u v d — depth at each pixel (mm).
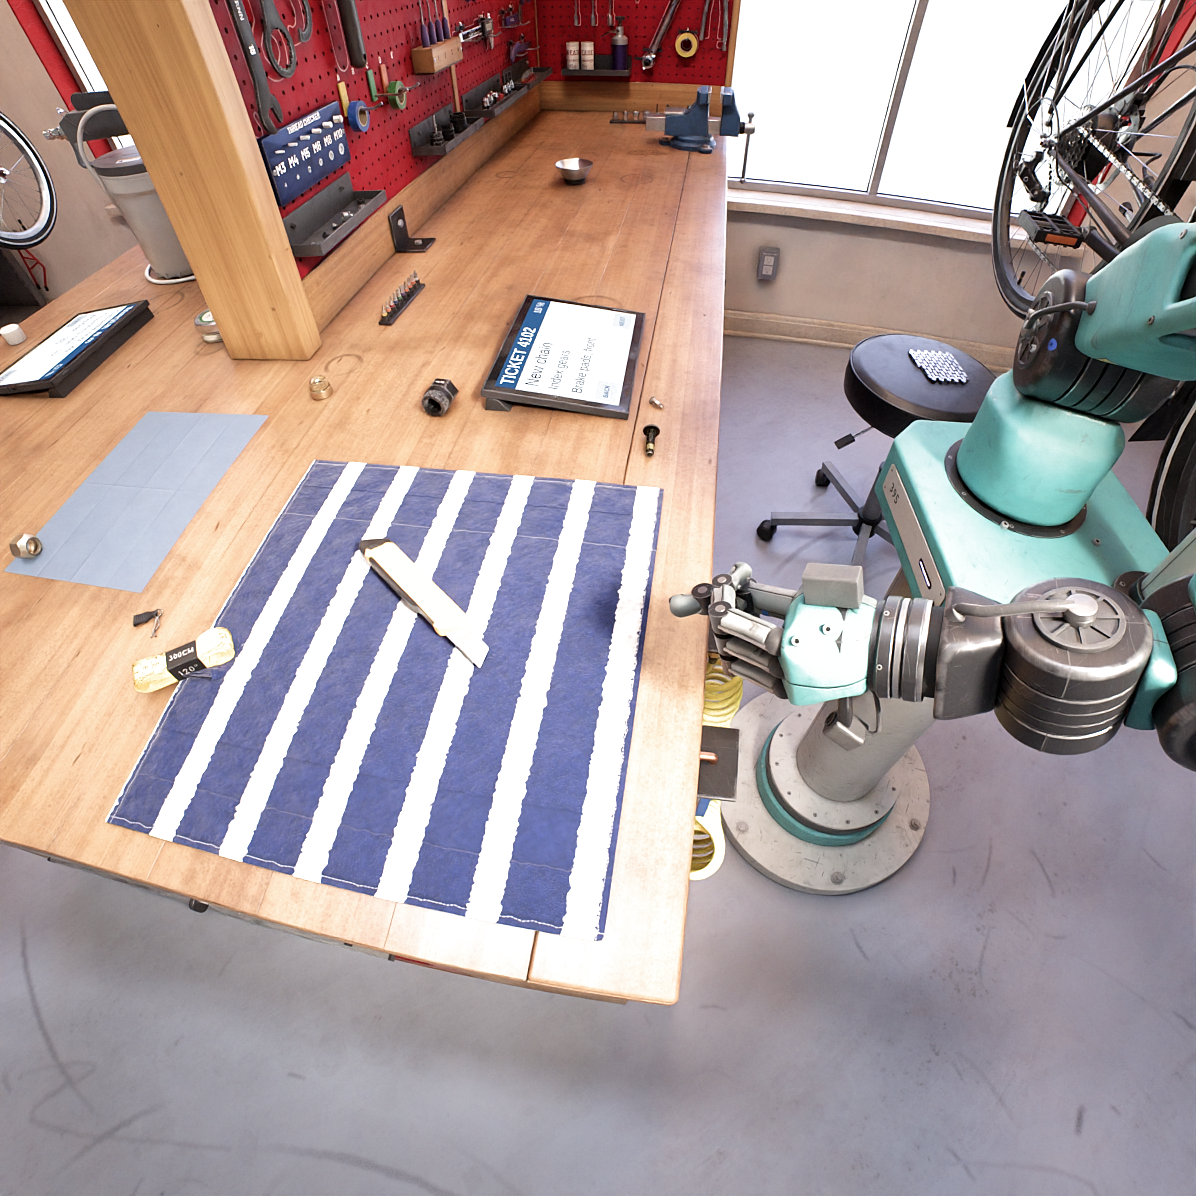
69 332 906
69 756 461
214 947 1093
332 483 668
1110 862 1191
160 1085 941
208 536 623
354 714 493
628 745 480
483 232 1120
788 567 1728
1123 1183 862
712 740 542
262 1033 1002
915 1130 916
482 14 1244
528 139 1569
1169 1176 866
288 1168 878
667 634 548
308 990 1056
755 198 2087
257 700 499
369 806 445
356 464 688
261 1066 968
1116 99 891
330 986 1063
